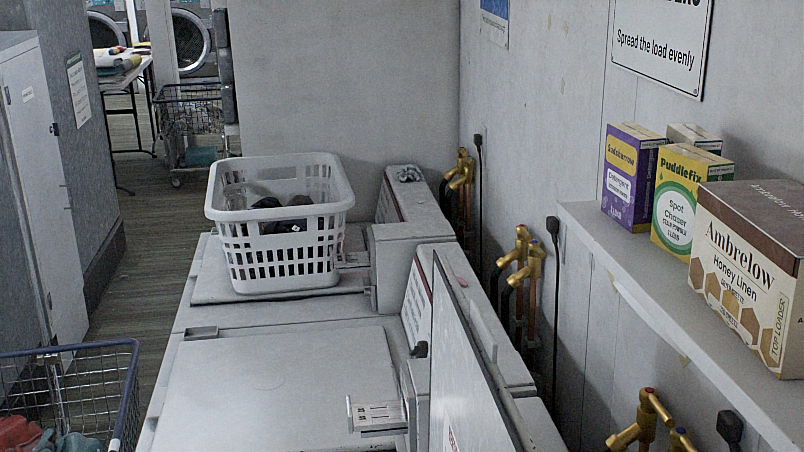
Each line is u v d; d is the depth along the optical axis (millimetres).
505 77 1943
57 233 3565
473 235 2421
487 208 2241
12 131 3109
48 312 3376
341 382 1667
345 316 1992
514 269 1983
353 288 2108
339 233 2162
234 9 2355
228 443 1479
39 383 3217
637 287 781
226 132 2514
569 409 1616
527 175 1807
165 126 6130
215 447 1469
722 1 930
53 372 2394
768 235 616
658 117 1117
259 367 1732
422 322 1737
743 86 898
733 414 944
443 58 2486
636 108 1189
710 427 1030
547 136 1637
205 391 1648
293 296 2094
